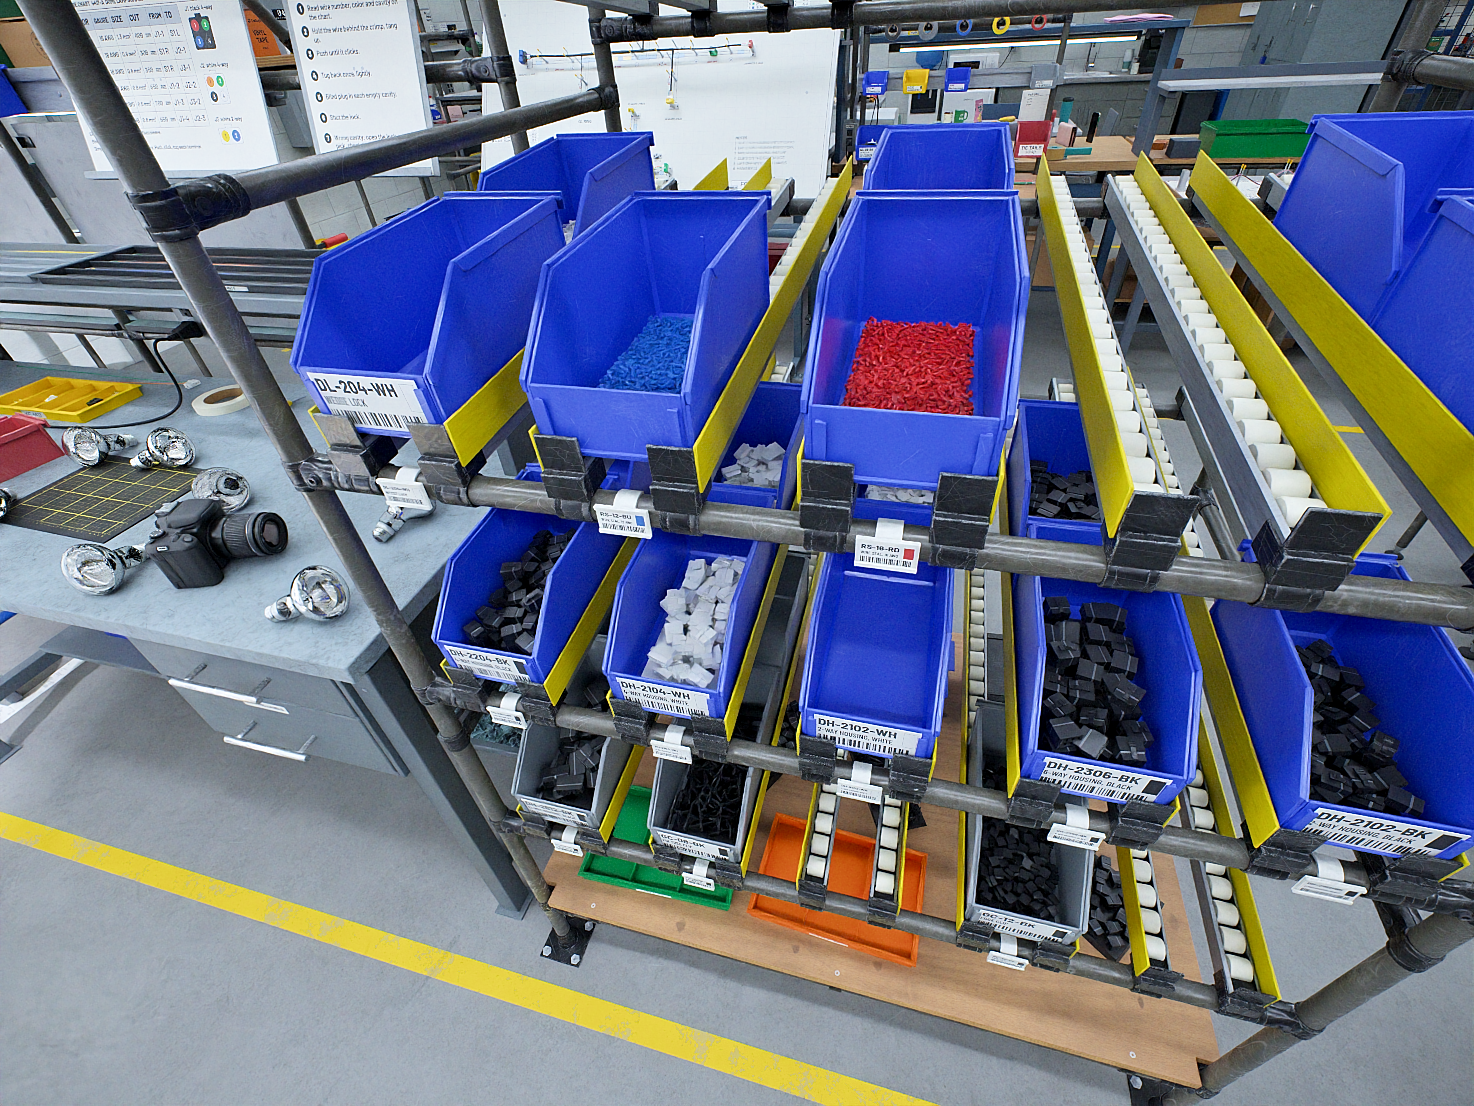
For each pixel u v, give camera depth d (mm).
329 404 570
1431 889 577
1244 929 850
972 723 1093
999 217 572
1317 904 1375
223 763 1789
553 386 496
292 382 3795
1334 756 649
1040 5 902
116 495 1177
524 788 1003
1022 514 804
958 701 1540
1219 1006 822
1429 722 601
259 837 1616
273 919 1461
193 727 1890
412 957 1386
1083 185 3445
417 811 1648
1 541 1087
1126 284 3869
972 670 1164
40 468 1276
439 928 1429
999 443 434
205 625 902
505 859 1354
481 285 574
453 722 901
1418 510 2363
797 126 2976
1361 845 582
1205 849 639
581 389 491
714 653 757
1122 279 3644
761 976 1326
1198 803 973
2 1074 1263
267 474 1213
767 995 1299
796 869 1253
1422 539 2242
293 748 1154
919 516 787
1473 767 551
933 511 475
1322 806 562
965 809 694
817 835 971
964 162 777
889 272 627
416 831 1607
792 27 991
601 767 956
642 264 668
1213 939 853
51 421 1441
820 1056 1219
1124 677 675
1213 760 985
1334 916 1356
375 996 1334
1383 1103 1128
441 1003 1318
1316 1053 1185
